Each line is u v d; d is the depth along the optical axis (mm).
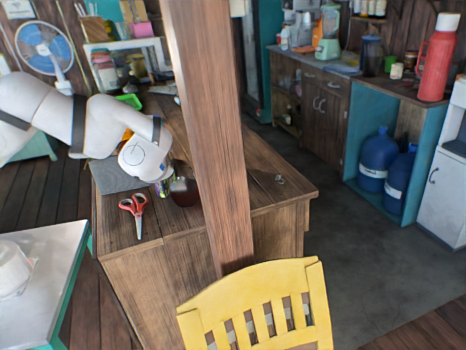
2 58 2714
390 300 1723
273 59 3344
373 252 2020
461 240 1941
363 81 2093
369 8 2414
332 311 1682
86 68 3247
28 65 3045
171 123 1430
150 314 961
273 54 3317
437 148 1867
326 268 1927
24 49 2974
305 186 966
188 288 971
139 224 835
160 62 2217
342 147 2537
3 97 539
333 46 2565
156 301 944
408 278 1840
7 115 555
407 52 2147
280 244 1041
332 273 1893
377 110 2447
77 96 607
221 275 790
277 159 1113
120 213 892
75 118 587
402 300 1720
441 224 1995
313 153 3152
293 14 3059
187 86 523
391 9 2349
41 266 813
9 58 2963
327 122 2634
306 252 2043
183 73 512
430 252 2001
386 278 1847
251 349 801
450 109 1727
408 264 1927
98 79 1689
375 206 2392
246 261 792
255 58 3359
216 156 610
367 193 2522
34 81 561
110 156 918
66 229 932
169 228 830
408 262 1940
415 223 2232
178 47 490
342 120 2437
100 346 1573
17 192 2775
